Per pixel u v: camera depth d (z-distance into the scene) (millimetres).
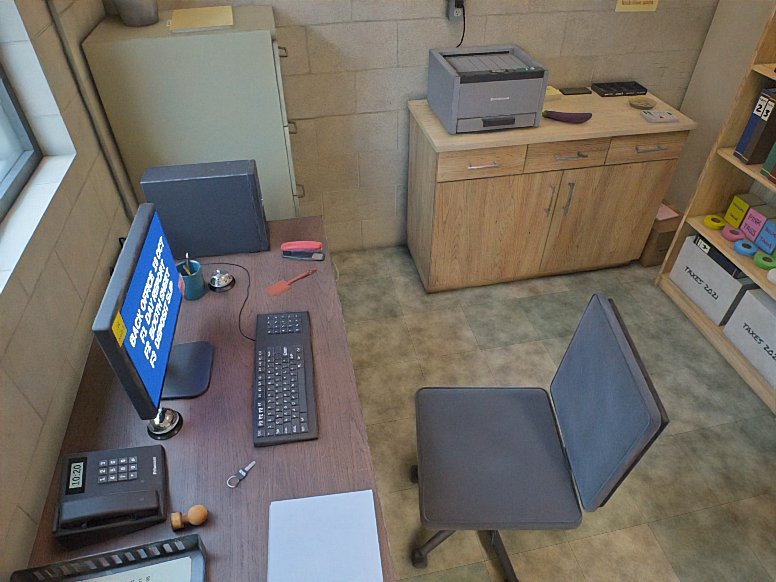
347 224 2877
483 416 1594
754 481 1908
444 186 2247
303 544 1018
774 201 2308
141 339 1093
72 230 1452
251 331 1482
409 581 1660
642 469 1952
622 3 2367
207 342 1431
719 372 2306
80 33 1697
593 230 2597
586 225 2565
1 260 1149
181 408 1281
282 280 1648
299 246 1699
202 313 1539
